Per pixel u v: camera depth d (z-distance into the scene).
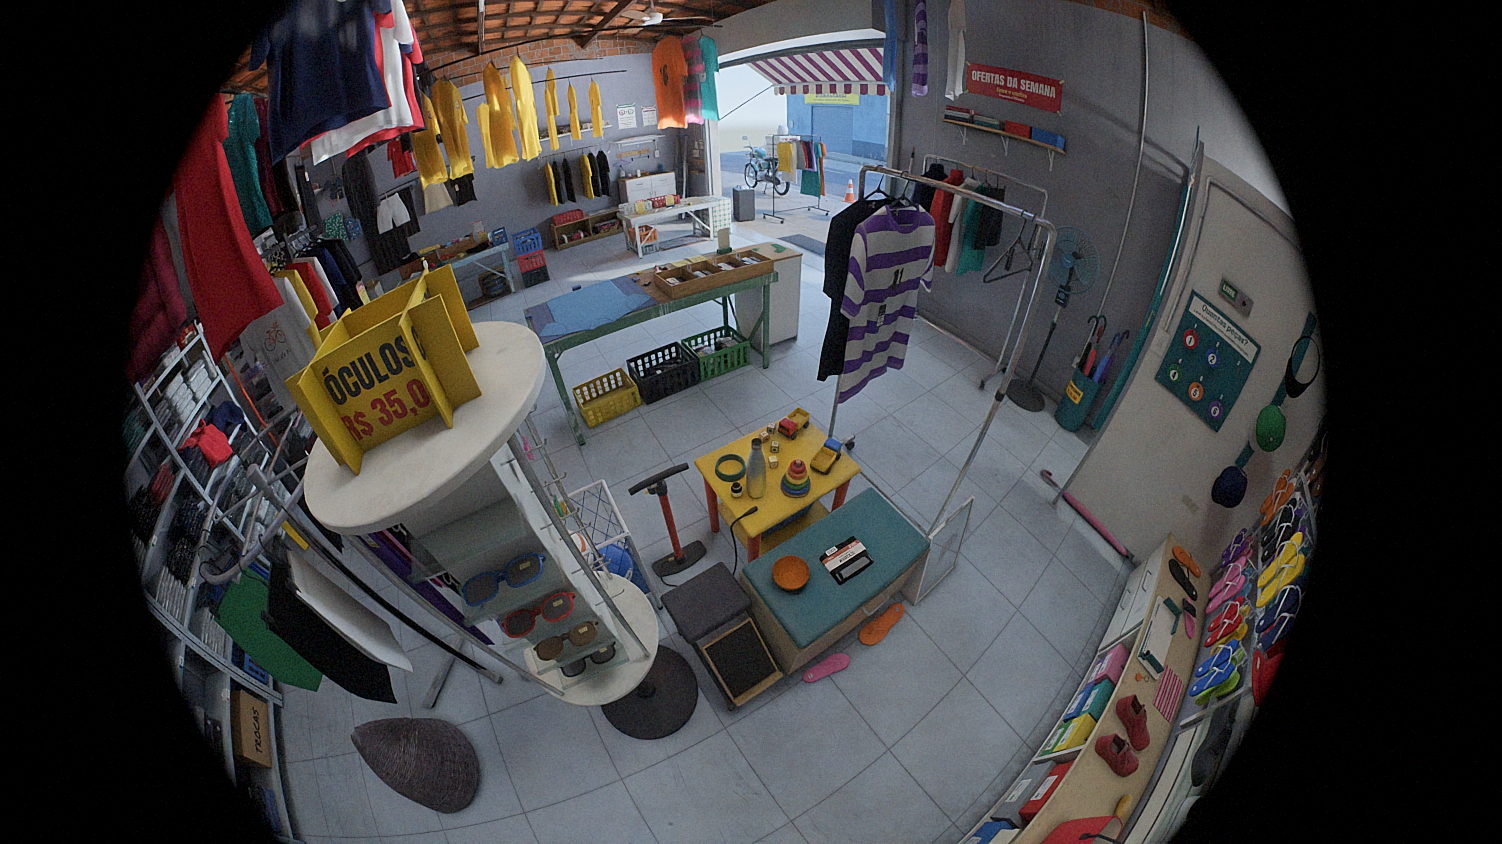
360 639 0.604
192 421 0.945
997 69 1.627
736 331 2.884
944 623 1.439
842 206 6.934
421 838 0.670
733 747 1.163
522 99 1.661
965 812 0.815
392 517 0.257
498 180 4.707
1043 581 1.479
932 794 0.912
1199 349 0.790
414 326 0.289
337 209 3.343
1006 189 2.145
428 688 1.226
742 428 2.416
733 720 1.243
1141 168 1.129
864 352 1.427
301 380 0.215
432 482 0.280
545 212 5.431
